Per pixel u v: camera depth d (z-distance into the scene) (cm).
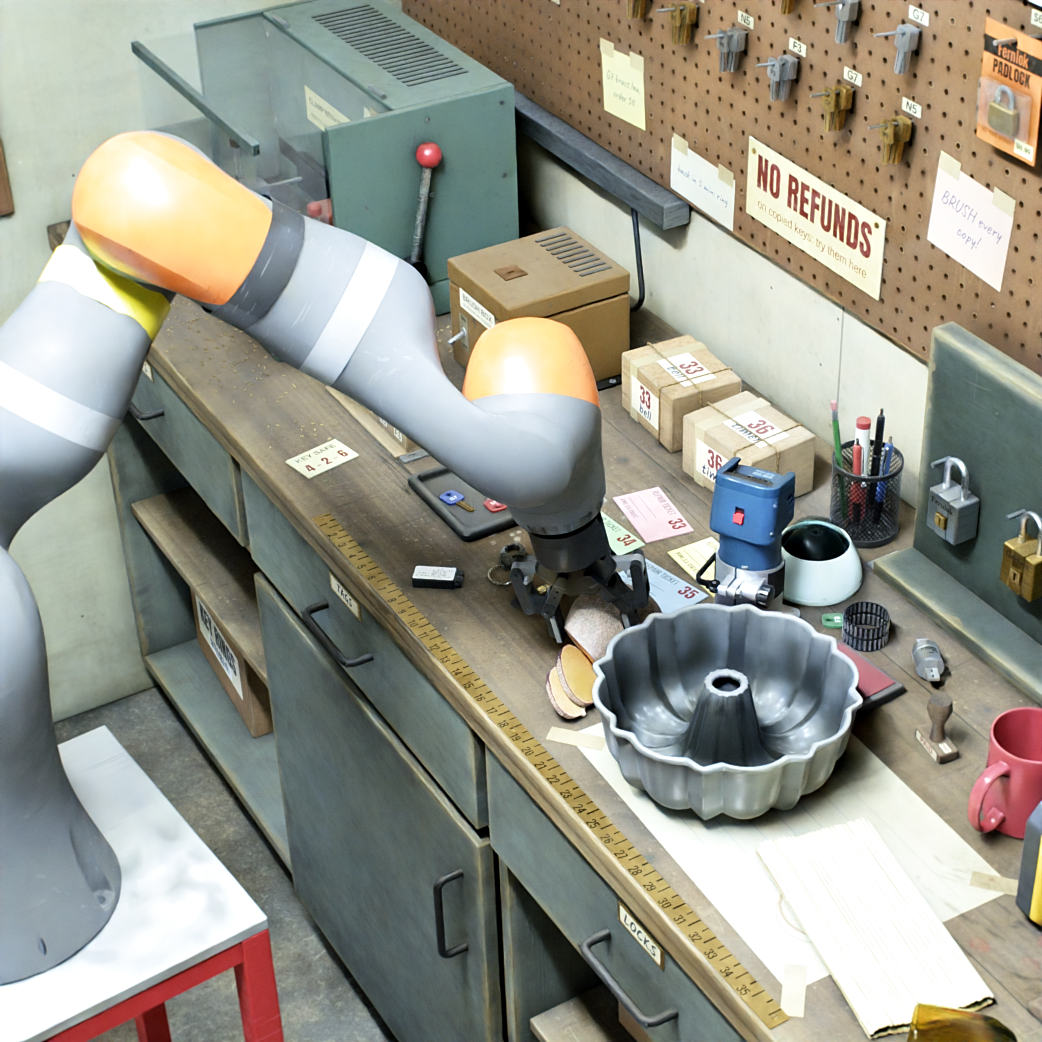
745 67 243.3
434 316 189.5
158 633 350.6
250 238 179.9
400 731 239.2
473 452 187.4
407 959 264.5
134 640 354.8
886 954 183.2
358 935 280.9
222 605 311.9
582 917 207.7
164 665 349.3
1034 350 213.3
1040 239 207.2
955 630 221.5
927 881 191.8
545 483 189.4
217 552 323.5
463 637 223.1
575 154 280.5
